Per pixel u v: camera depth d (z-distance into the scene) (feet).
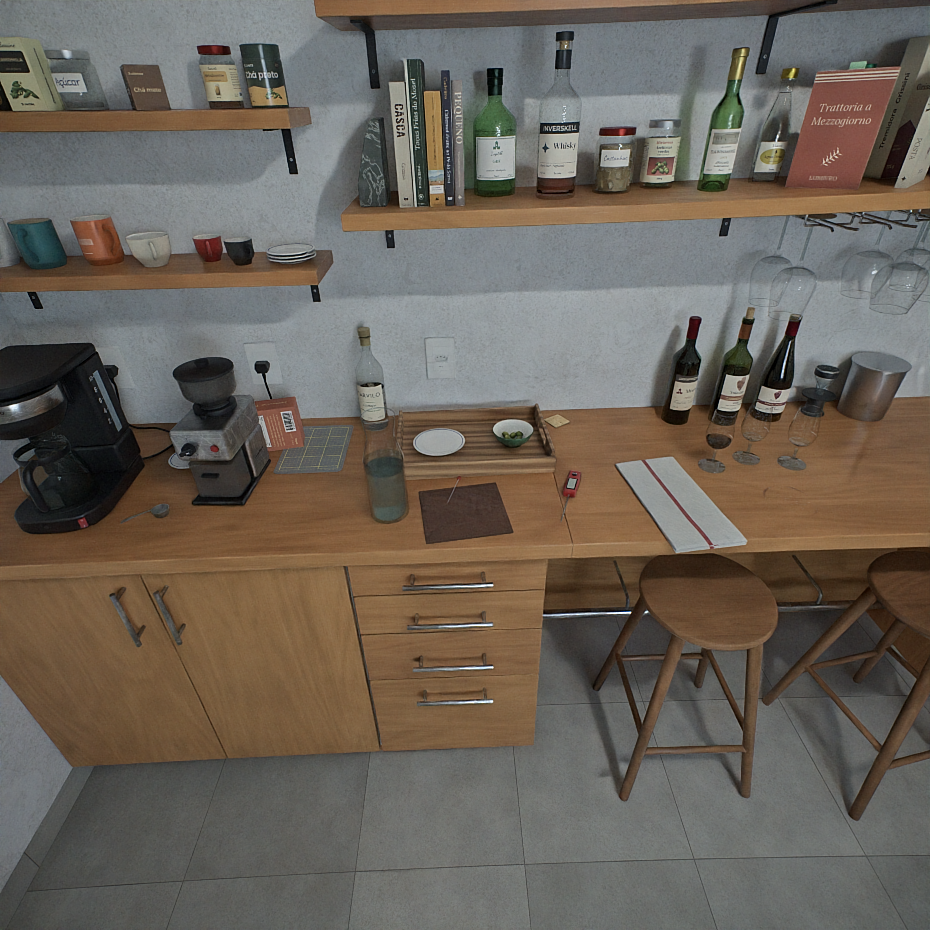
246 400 4.338
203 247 4.228
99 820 5.283
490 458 4.719
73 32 3.815
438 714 5.079
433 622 4.391
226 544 3.932
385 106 4.070
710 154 3.771
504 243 4.611
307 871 4.879
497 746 5.394
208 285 4.093
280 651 4.535
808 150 3.761
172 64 3.914
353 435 5.158
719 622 4.361
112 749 5.230
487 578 4.137
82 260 4.437
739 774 5.465
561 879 4.780
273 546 3.901
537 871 4.831
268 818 5.239
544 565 4.077
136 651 4.483
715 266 4.761
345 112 4.085
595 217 3.593
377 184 3.663
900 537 3.870
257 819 5.235
